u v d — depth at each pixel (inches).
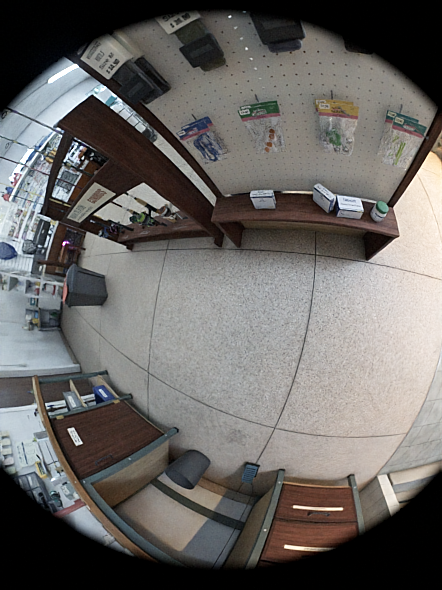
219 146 12.82
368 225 13.89
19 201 49.26
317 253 27.81
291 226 29.35
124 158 11.89
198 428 32.86
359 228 14.80
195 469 23.85
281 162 14.14
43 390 37.05
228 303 34.47
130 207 61.93
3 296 51.66
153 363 41.80
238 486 23.51
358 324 22.58
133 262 51.96
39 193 67.38
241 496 20.70
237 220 22.37
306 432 22.20
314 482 15.59
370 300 21.97
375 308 21.26
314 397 23.70
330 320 25.26
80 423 21.10
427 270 14.81
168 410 37.67
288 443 23.05
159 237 41.59
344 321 23.99
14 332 53.43
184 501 16.24
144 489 17.62
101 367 57.44
